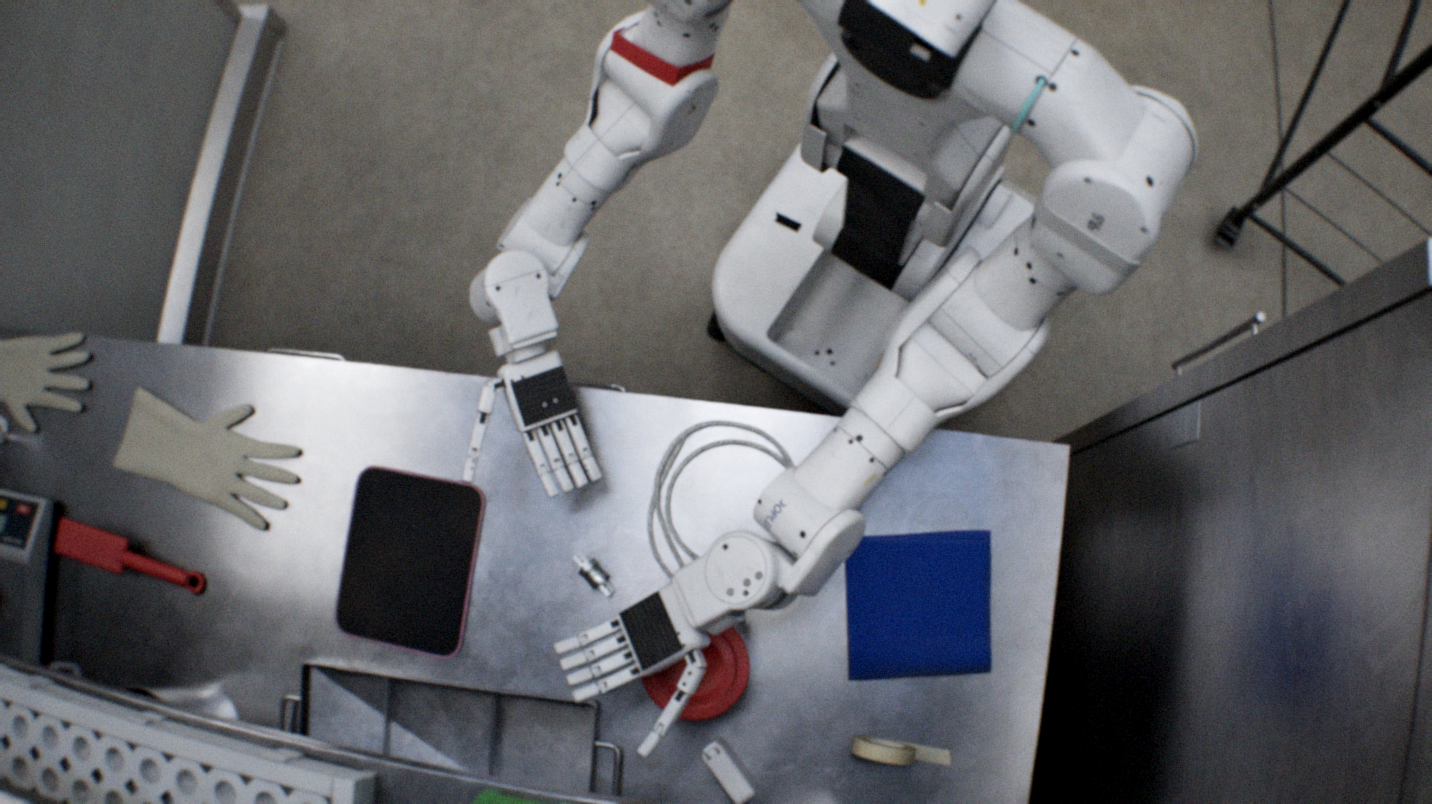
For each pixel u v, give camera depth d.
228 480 1.417
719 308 1.997
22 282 1.669
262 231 2.405
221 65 2.279
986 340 1.104
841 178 2.017
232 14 2.265
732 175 2.411
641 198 2.406
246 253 2.399
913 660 1.377
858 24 0.877
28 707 0.822
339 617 1.404
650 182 2.410
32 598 1.358
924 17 0.754
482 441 1.304
